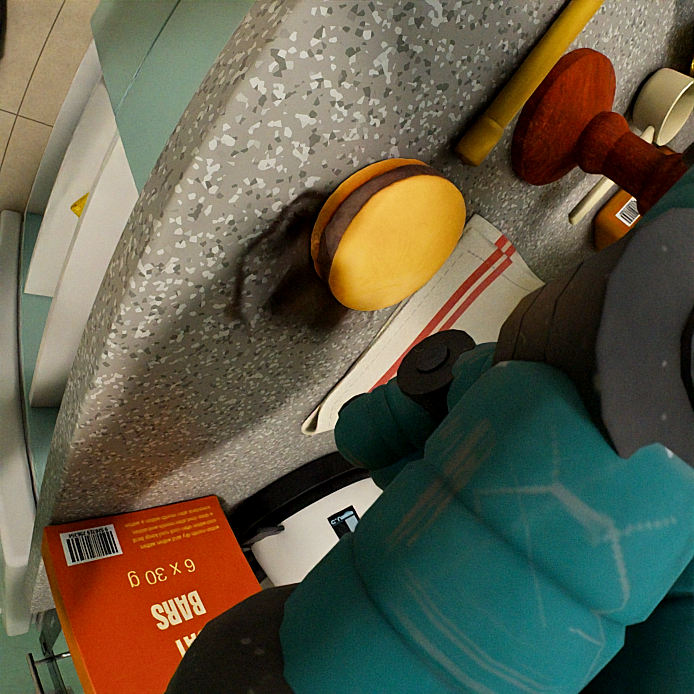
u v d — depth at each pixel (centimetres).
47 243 51.7
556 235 27.3
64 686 42.0
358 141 12.2
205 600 21.5
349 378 24.7
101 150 47.1
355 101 10.9
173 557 22.4
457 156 14.4
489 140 13.6
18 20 48.4
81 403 14.2
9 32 48.9
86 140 44.8
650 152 13.2
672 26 15.0
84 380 14.0
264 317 16.4
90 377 13.5
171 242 11.2
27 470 41.3
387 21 9.2
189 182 10.1
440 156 14.7
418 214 13.1
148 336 13.4
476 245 20.9
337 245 13.0
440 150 14.4
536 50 11.8
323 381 23.9
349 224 12.5
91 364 13.5
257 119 9.8
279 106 9.8
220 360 16.9
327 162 12.2
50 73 59.4
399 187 12.1
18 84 56.8
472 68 11.9
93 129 44.3
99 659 15.0
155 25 21.0
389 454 6.3
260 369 19.2
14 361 50.1
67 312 37.7
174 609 19.8
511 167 17.7
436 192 12.9
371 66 10.2
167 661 17.1
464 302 26.1
